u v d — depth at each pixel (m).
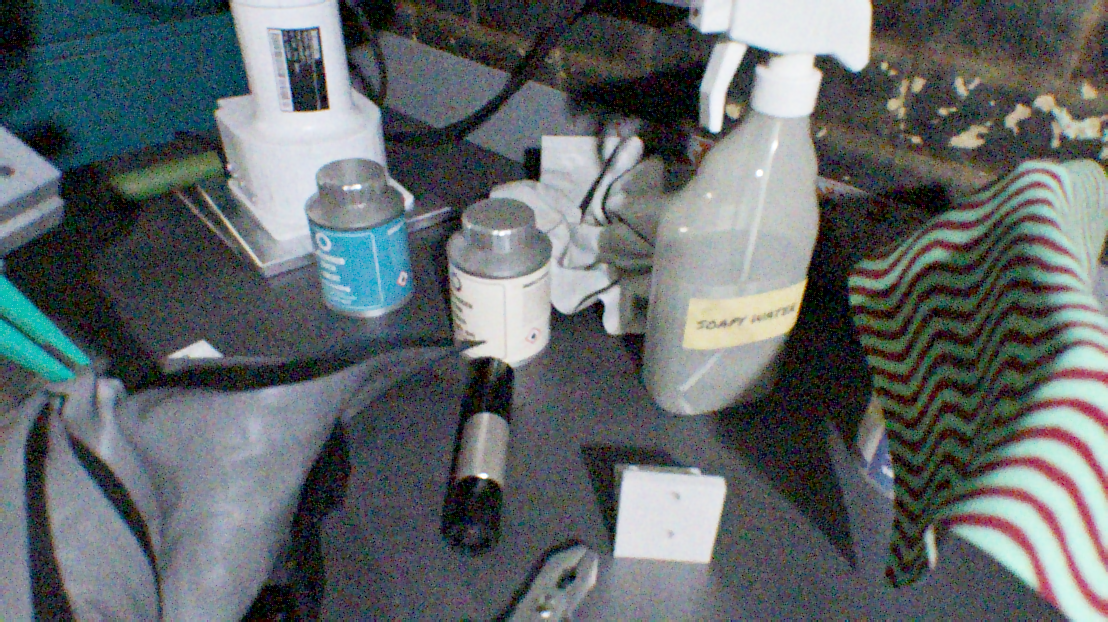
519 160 0.787
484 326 0.501
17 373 0.506
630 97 0.684
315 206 0.533
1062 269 0.280
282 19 0.562
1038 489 0.232
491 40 0.772
